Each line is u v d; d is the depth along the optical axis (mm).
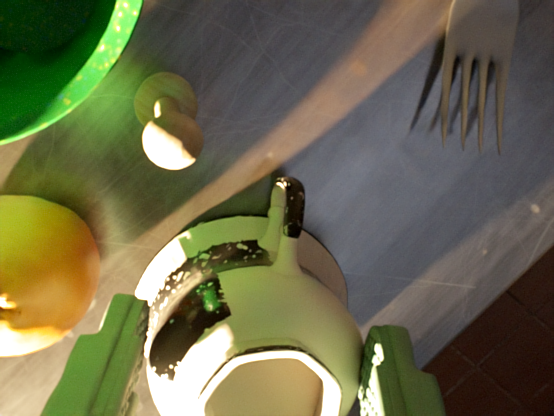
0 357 251
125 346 176
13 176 233
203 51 231
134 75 230
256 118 240
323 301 204
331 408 194
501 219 267
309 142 246
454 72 247
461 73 242
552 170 265
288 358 198
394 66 243
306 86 240
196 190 245
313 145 247
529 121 257
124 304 192
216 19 229
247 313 196
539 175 264
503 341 1306
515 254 273
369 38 239
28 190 235
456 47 240
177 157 129
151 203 243
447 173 258
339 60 239
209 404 195
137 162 238
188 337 197
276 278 204
